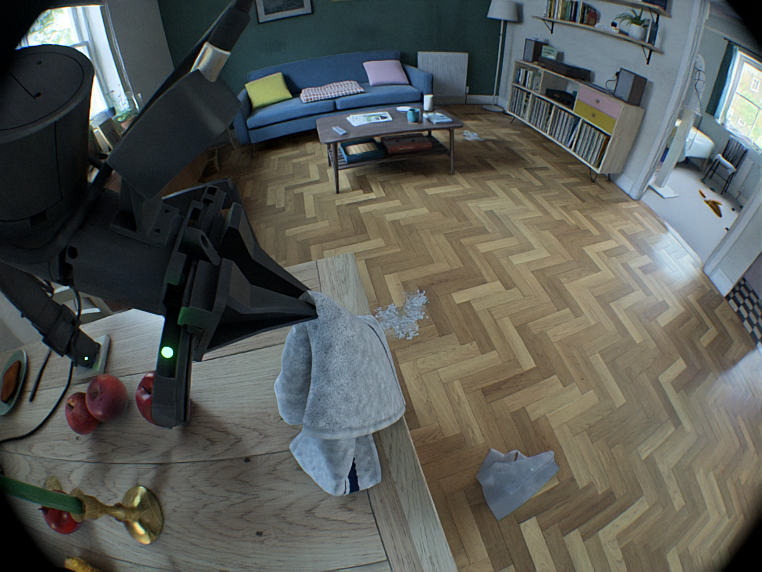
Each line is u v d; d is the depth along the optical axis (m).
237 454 0.310
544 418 0.991
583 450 0.881
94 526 0.190
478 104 3.483
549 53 2.110
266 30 2.172
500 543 0.704
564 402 1.022
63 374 0.352
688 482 0.657
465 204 1.880
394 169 2.205
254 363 0.397
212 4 1.724
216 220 0.162
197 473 0.286
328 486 0.266
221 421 0.337
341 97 2.359
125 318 0.448
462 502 0.819
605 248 1.598
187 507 0.252
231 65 2.334
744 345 1.006
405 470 0.303
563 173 2.219
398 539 0.248
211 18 1.841
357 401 0.210
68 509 0.119
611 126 1.697
